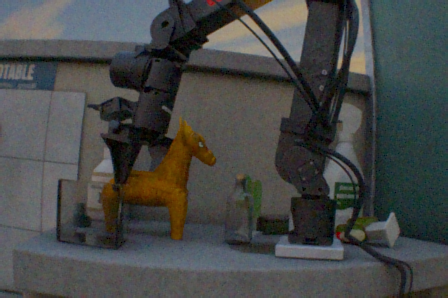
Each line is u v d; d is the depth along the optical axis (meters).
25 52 0.670
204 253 0.431
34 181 0.674
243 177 0.527
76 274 0.329
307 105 0.456
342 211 0.694
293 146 0.451
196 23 0.518
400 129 0.706
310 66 0.459
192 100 0.759
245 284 0.363
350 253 0.465
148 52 0.546
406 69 0.685
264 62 0.773
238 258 0.415
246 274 0.364
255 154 0.778
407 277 0.404
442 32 0.559
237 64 0.761
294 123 0.449
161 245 0.459
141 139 0.530
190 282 0.352
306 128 0.431
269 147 0.785
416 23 0.640
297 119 0.458
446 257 0.420
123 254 0.377
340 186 0.698
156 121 0.526
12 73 0.679
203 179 0.753
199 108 0.761
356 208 0.435
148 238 0.502
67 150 0.694
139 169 0.728
